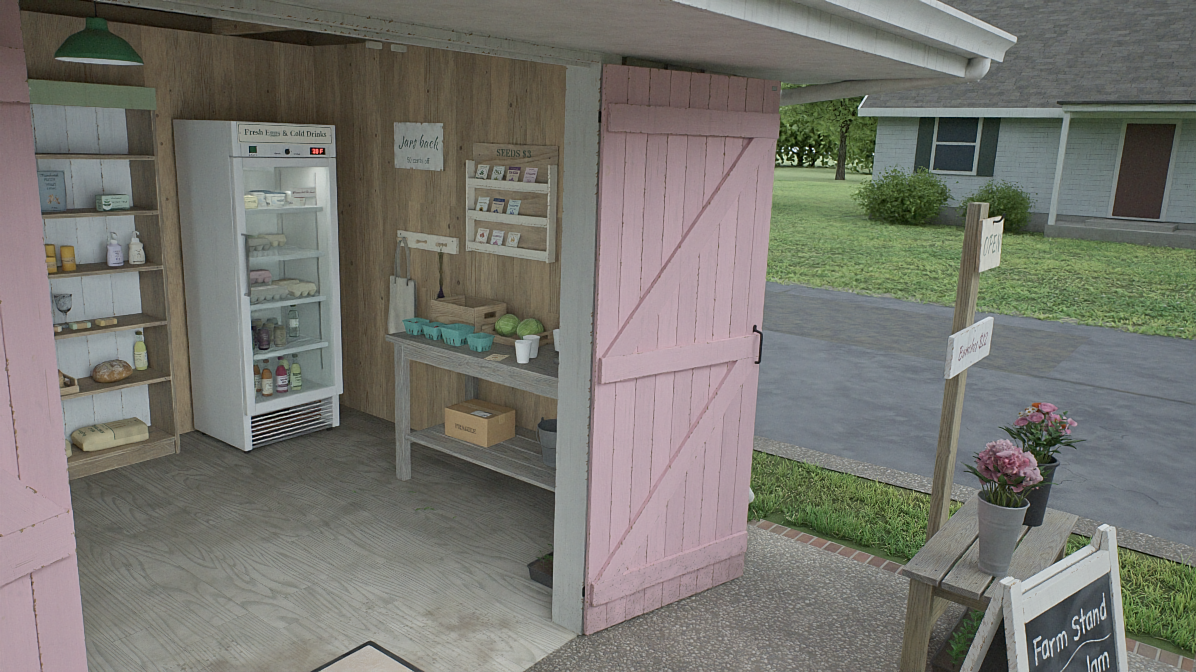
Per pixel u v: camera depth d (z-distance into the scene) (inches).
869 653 122.94
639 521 124.82
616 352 116.00
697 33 86.06
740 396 133.80
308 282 200.08
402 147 196.48
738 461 136.49
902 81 132.49
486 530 157.19
